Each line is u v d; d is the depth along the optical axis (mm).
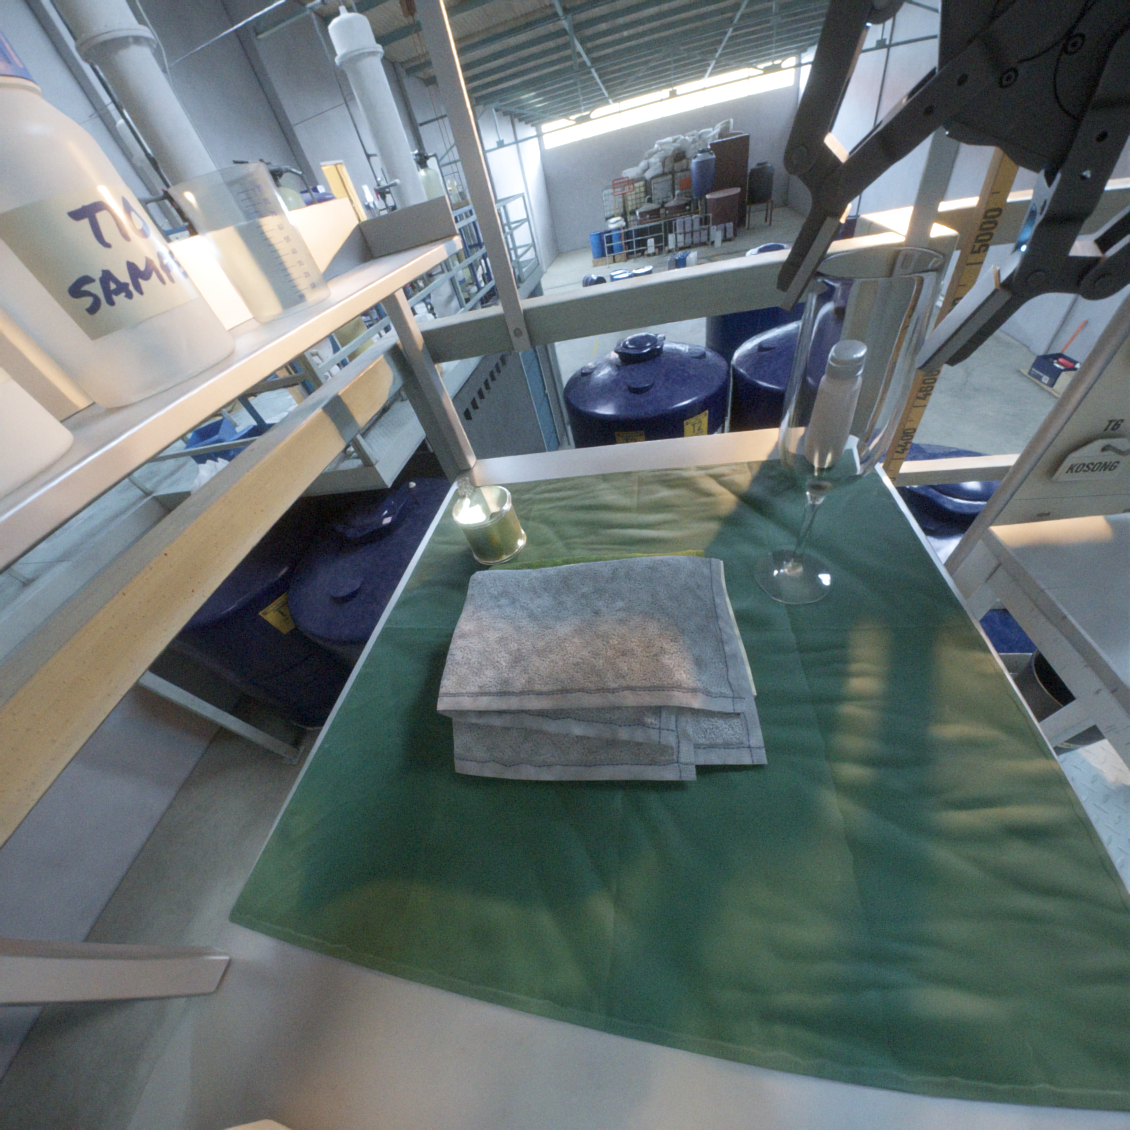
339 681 4128
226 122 4929
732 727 244
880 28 10199
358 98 3214
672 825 227
